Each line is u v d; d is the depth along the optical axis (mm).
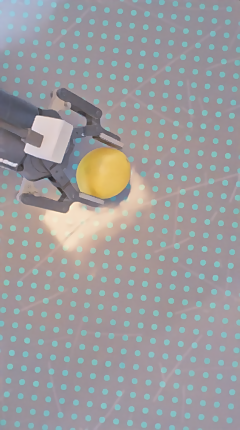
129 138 596
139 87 599
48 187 594
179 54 600
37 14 605
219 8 602
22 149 330
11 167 347
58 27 604
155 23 602
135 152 595
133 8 604
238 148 593
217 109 596
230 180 591
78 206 593
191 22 602
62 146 294
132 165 594
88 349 584
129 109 597
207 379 580
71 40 603
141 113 597
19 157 334
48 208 380
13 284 589
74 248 590
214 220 589
